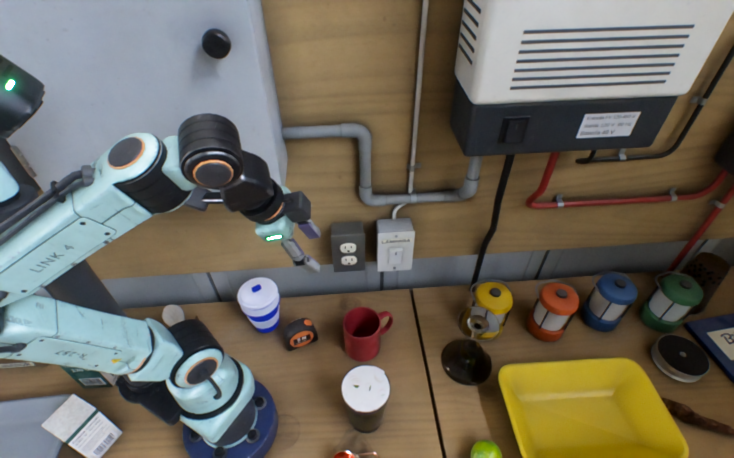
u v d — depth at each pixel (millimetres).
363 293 1044
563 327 922
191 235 857
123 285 1048
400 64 644
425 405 836
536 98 566
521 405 829
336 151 744
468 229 914
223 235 864
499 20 490
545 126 607
